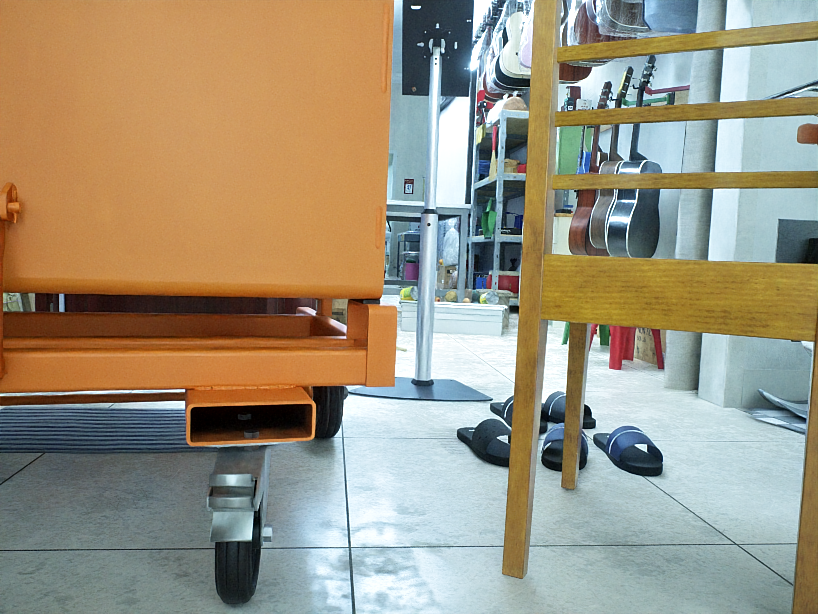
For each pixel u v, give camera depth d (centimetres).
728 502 127.4
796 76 206.6
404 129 1248.4
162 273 85.8
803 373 214.6
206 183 86.5
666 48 83.7
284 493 122.6
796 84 206.8
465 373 255.1
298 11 88.1
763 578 96.8
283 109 88.6
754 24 203.4
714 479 140.8
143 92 83.3
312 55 89.2
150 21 82.9
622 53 86.0
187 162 85.6
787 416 199.8
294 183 89.9
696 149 229.8
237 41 86.2
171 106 84.5
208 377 88.2
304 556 97.8
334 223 92.0
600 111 88.1
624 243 345.6
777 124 207.2
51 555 94.9
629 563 99.9
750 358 212.6
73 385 83.3
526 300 92.2
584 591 90.9
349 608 84.1
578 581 93.6
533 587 91.4
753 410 208.7
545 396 218.5
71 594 84.7
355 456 146.4
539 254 91.0
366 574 93.1
